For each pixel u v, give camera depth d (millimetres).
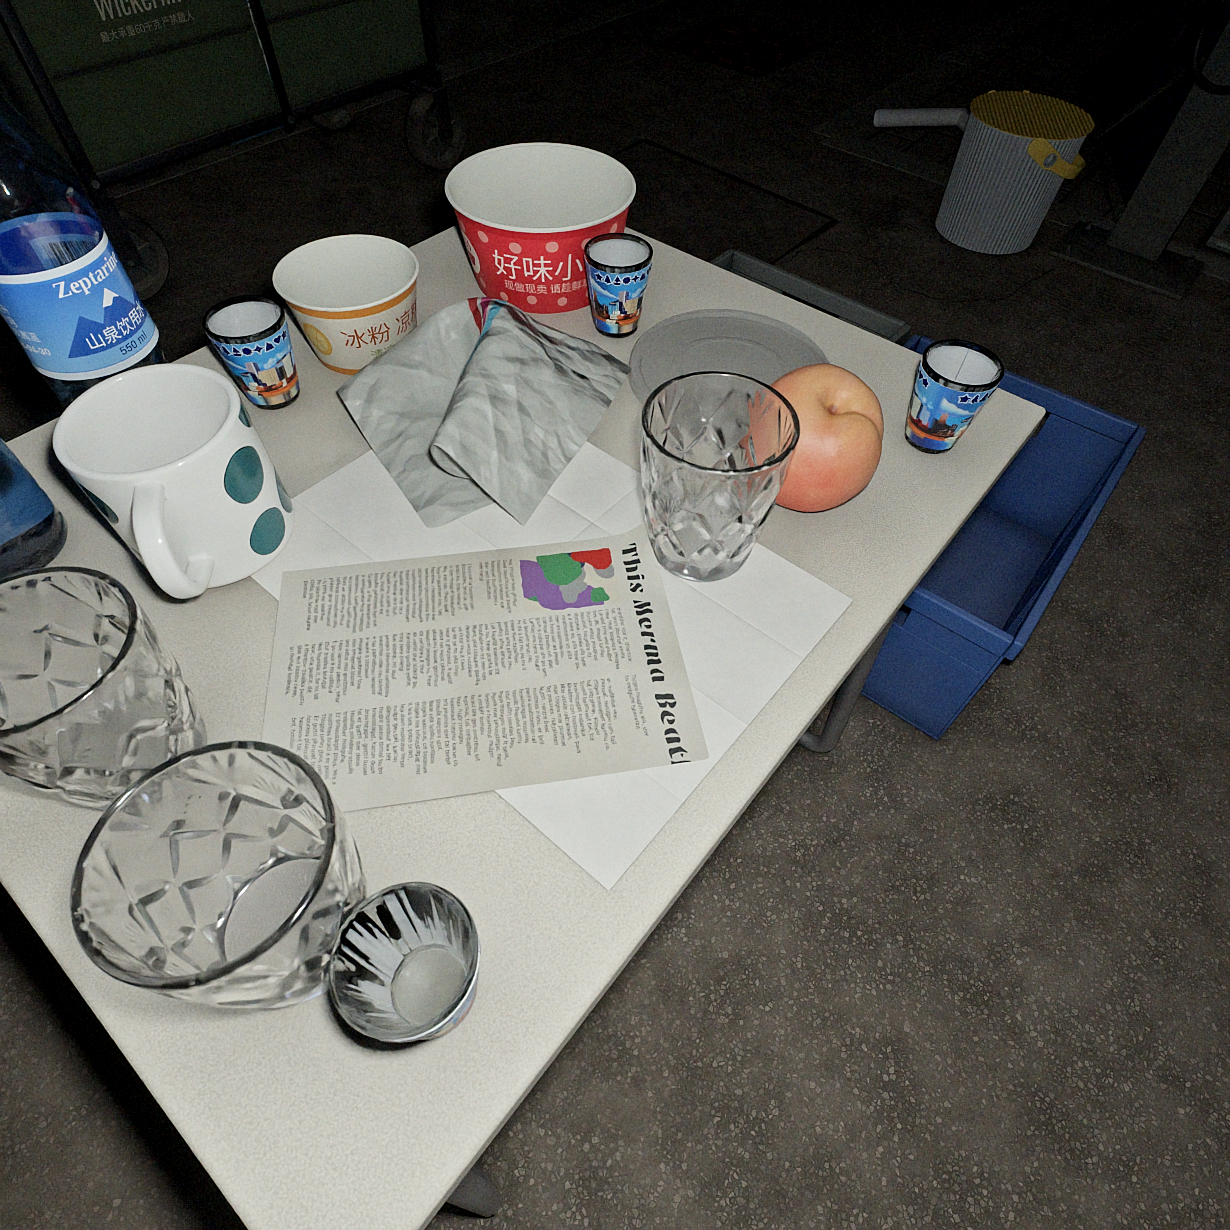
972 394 445
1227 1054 782
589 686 378
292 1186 257
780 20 2768
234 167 1937
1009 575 1155
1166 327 1604
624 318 545
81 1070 747
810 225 1831
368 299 560
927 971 823
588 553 431
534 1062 281
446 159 1938
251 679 377
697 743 361
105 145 1349
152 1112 727
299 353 541
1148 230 1721
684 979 811
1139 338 1576
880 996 806
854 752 980
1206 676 1067
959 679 889
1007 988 814
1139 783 964
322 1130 266
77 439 367
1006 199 1671
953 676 893
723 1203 697
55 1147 709
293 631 394
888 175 2012
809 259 1735
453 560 426
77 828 329
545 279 552
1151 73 2141
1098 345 1557
